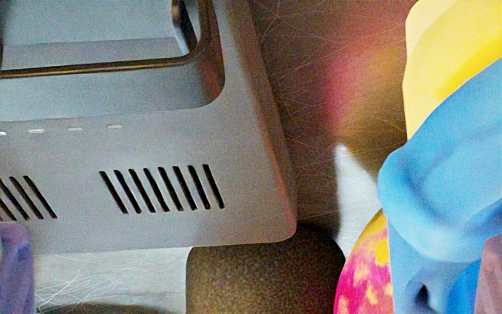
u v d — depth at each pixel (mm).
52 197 325
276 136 311
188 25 240
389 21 297
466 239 112
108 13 243
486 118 112
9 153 303
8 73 232
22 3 241
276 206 330
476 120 114
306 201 385
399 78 320
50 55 263
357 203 387
